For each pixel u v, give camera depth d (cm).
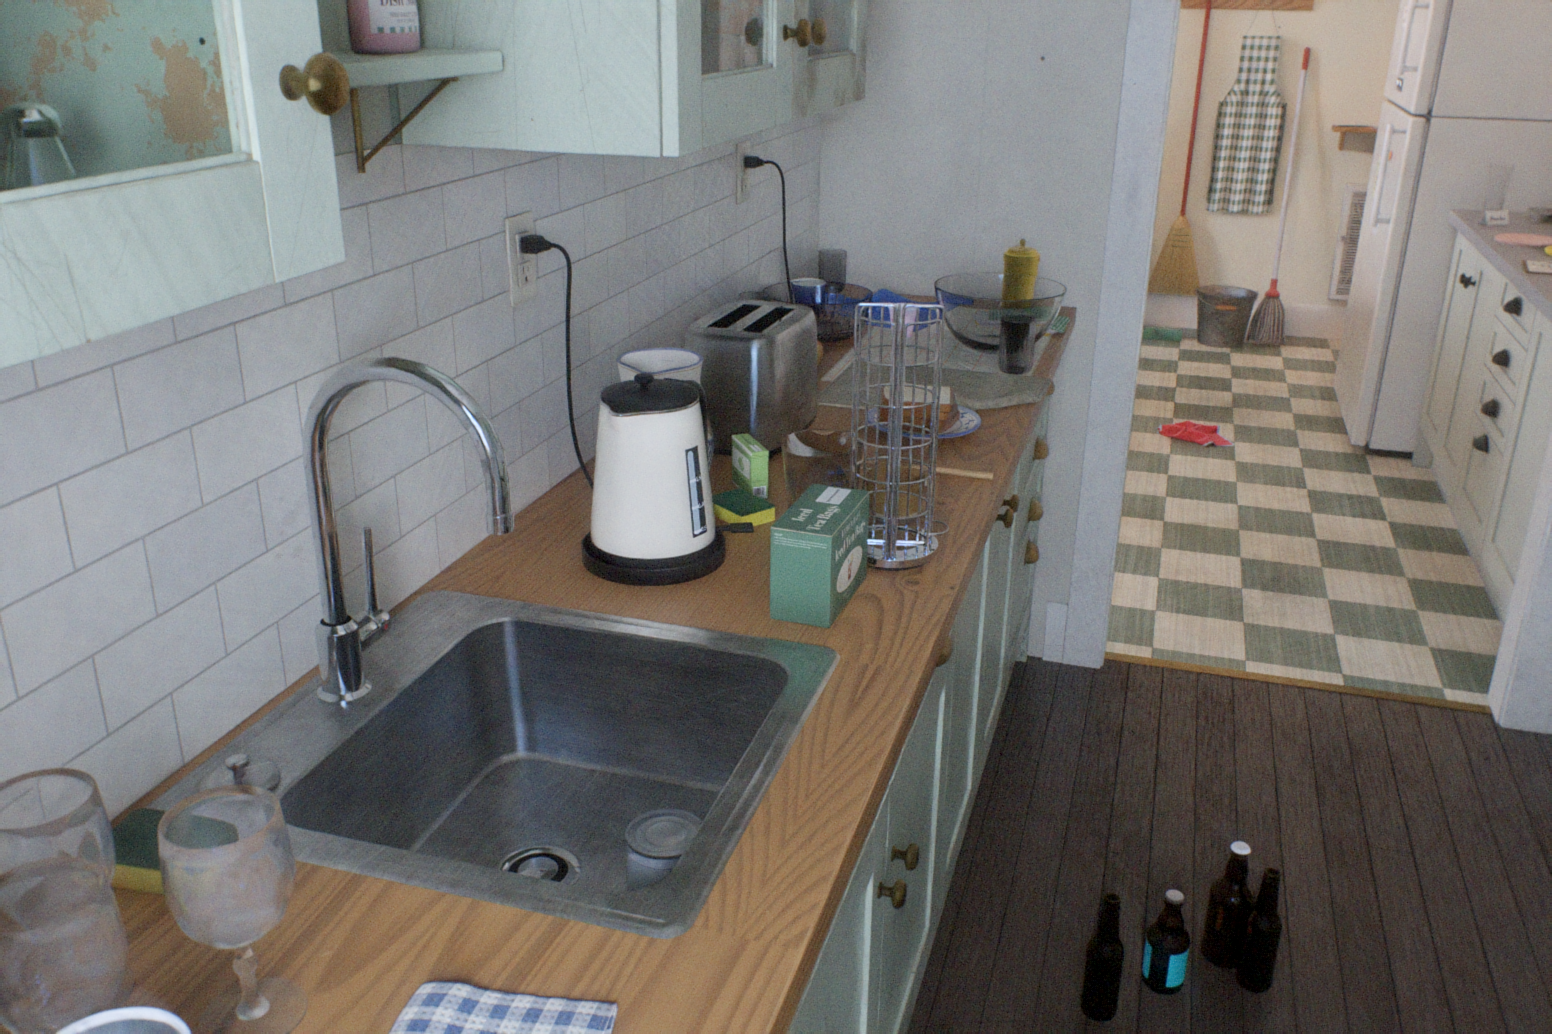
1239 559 398.6
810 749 126.5
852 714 132.6
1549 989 228.3
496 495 119.9
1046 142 294.2
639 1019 93.3
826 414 225.1
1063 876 255.5
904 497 176.4
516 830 142.5
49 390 102.6
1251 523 425.6
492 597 156.0
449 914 103.6
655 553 159.6
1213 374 589.7
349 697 132.8
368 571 136.0
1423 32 439.2
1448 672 334.0
